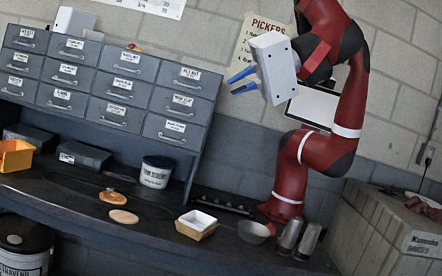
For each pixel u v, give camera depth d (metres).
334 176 1.221
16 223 1.307
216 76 1.180
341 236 1.443
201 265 1.043
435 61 1.505
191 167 1.352
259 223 1.197
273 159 1.563
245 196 1.591
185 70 1.170
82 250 1.616
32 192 0.951
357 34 0.683
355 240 1.315
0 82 1.142
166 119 1.199
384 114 1.546
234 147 1.545
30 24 1.393
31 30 1.111
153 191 1.307
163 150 1.509
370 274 1.122
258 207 1.451
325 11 0.692
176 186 1.442
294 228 1.051
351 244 1.335
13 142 1.113
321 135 1.264
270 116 1.524
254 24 1.442
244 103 1.509
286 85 0.692
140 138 1.212
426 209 1.213
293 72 0.682
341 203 1.546
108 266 1.637
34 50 1.128
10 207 0.984
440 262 0.999
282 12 1.439
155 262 1.639
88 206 1.006
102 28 1.420
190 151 1.229
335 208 1.624
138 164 1.516
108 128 1.200
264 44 0.635
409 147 1.583
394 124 1.559
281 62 0.657
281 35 0.648
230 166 1.562
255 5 1.429
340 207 1.543
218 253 0.984
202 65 1.471
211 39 1.452
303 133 1.287
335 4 0.694
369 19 1.455
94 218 0.949
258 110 1.518
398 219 1.073
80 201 1.019
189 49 1.456
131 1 1.398
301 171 1.377
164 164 1.361
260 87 0.694
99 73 1.159
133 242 1.020
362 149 1.572
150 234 0.969
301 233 1.250
